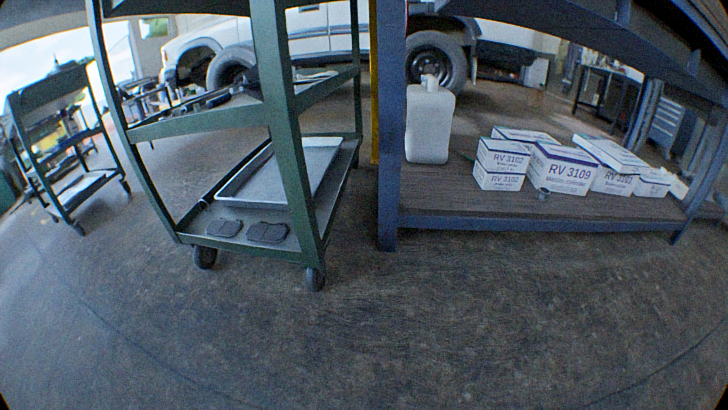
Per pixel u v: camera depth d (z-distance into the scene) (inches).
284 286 22.67
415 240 27.56
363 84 135.69
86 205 37.57
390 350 17.06
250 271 24.18
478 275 22.61
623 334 12.65
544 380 12.42
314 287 20.20
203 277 23.07
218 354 15.99
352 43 30.48
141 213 33.80
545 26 21.13
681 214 16.82
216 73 67.21
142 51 161.00
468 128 61.97
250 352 16.59
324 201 24.95
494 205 22.37
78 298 16.76
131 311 17.71
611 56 22.30
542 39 166.19
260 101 17.79
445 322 18.74
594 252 22.39
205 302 20.37
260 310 20.21
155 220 31.97
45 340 9.54
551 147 23.09
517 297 19.69
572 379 11.56
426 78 25.92
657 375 7.26
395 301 21.02
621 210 19.82
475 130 60.69
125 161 61.70
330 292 22.12
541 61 164.02
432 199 23.67
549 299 18.69
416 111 26.16
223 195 25.24
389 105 16.70
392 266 24.55
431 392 13.80
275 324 19.08
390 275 23.59
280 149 12.20
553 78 164.21
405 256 25.61
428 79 24.68
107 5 7.23
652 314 12.54
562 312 17.11
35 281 15.69
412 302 20.80
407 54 70.94
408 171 28.84
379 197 21.88
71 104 60.44
